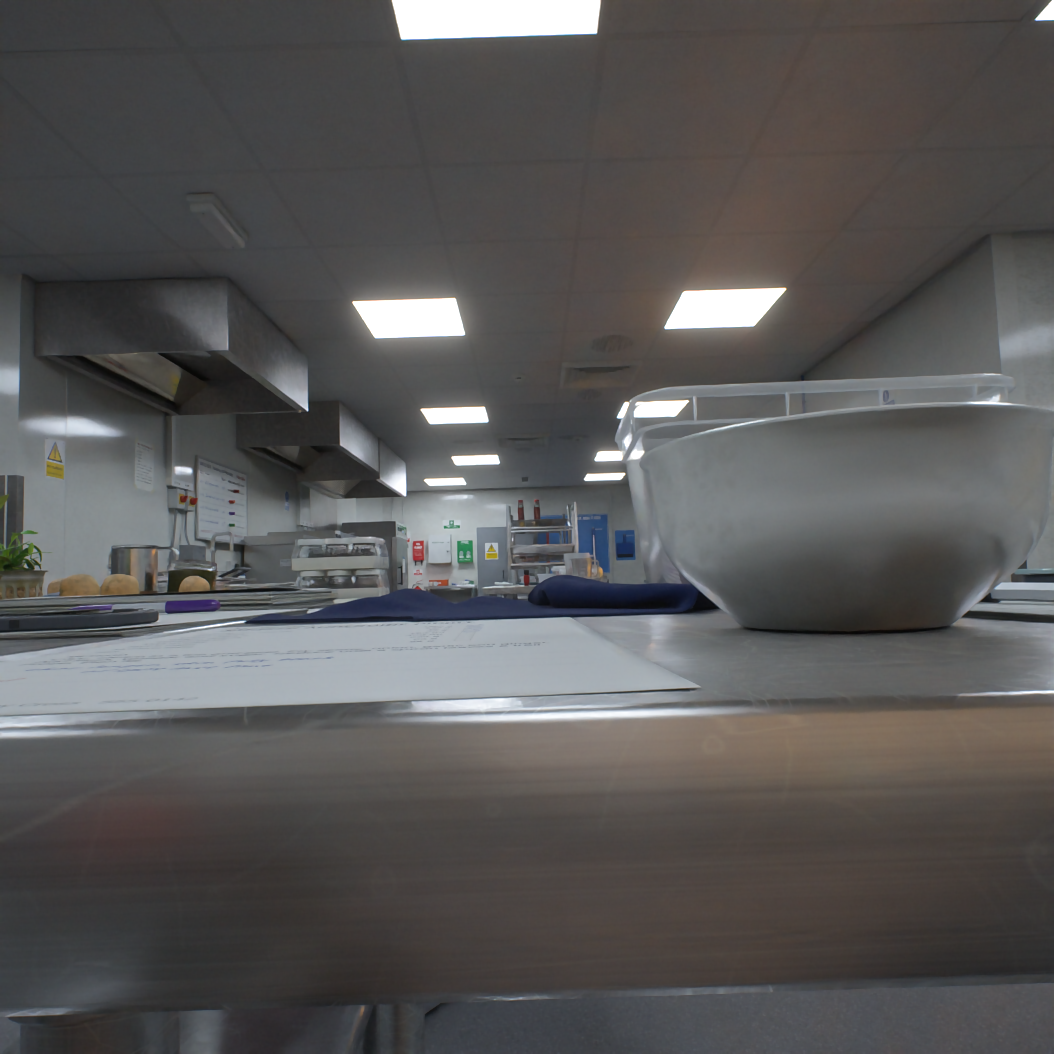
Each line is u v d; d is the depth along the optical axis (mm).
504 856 120
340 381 5346
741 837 120
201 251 3235
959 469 218
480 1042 1427
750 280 3747
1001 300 3287
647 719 121
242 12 1906
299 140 2458
